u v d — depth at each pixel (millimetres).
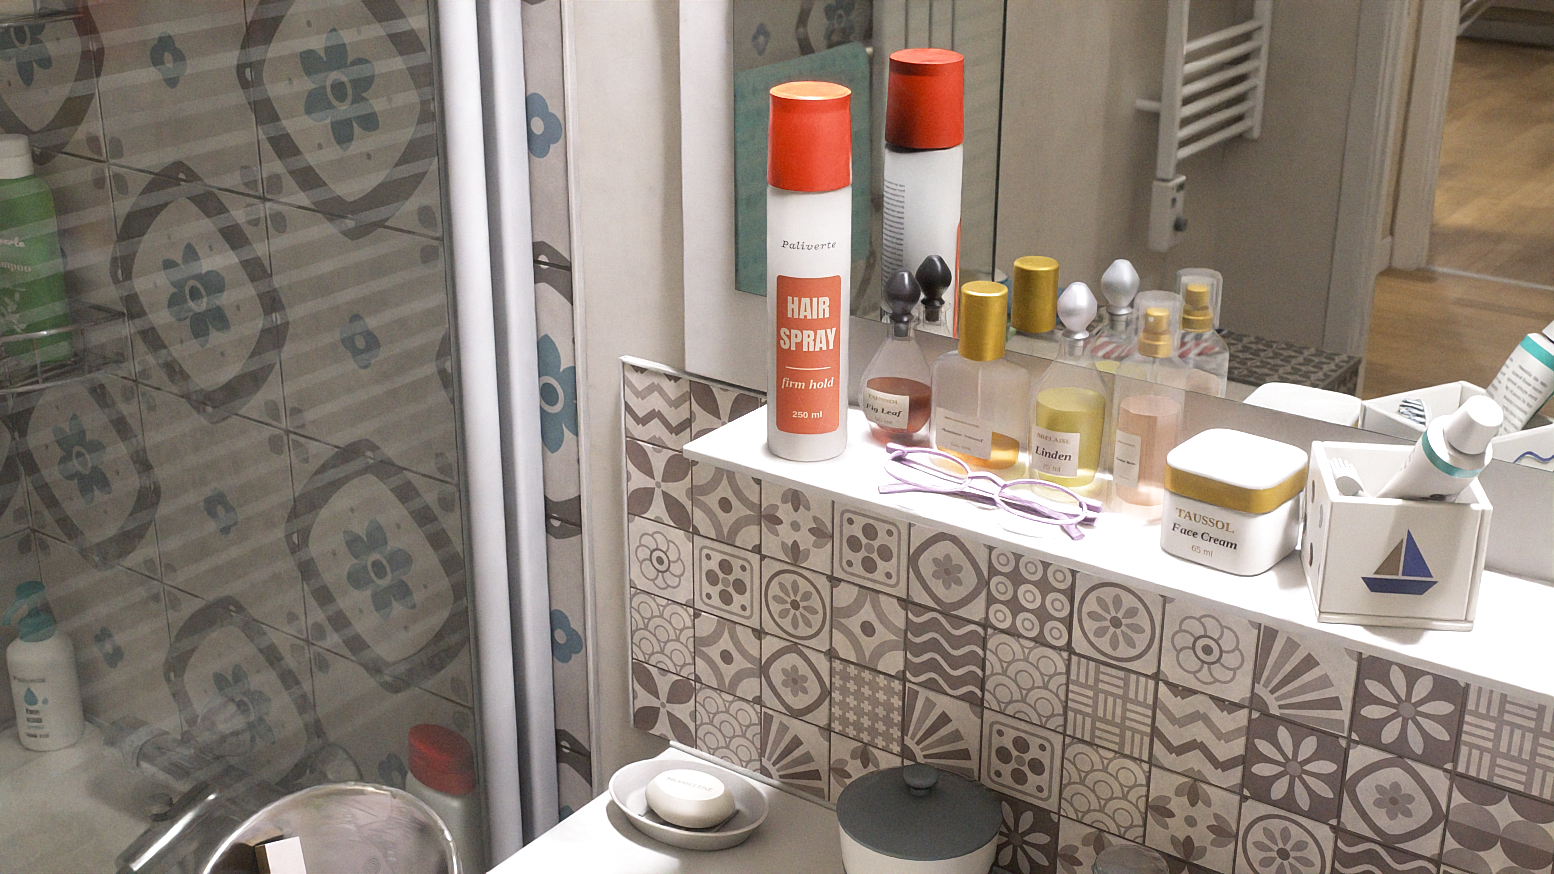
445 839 1131
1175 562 1021
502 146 1329
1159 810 1207
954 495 1102
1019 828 1279
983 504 1091
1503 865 1080
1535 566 1004
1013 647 1236
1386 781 1107
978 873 1207
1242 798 1170
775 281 1114
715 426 1330
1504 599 981
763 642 1366
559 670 1505
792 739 1378
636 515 1404
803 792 1386
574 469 1426
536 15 1311
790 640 1351
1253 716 1146
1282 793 1151
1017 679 1242
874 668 1311
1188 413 1096
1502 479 1000
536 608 1469
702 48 1221
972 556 1233
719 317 1281
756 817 1341
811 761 1374
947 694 1282
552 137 1337
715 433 1190
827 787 1373
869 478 1125
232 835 1140
